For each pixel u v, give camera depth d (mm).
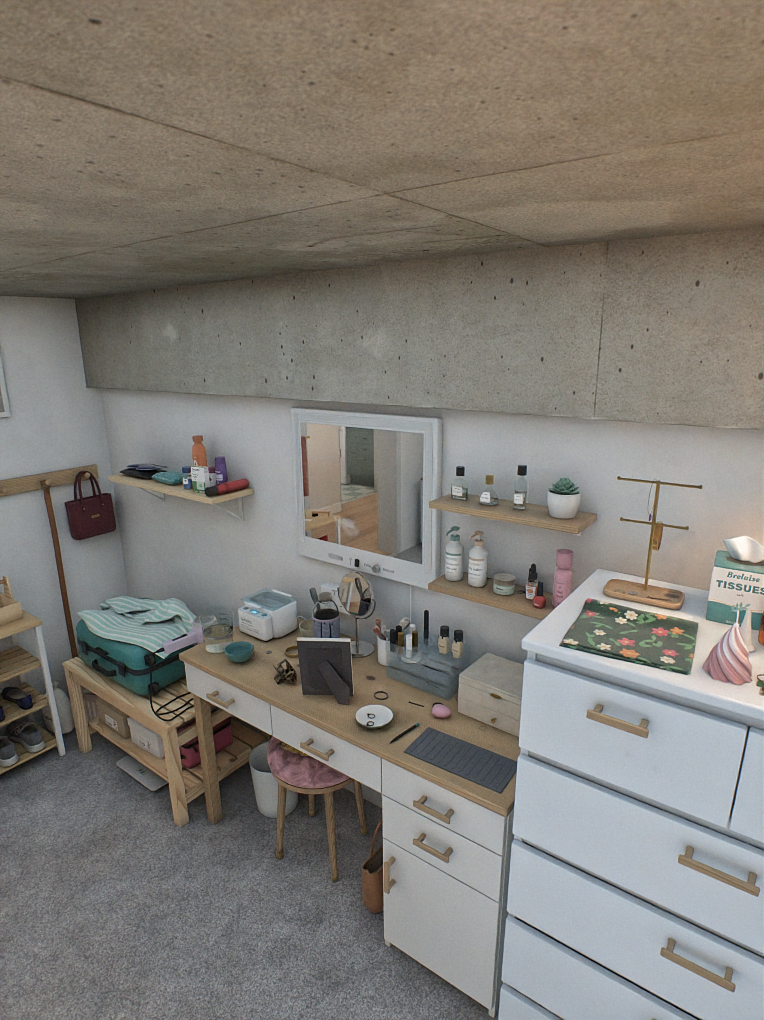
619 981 1241
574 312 1439
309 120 613
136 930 1877
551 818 1242
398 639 1885
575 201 974
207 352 2278
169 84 521
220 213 1043
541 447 1643
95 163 742
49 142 660
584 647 1136
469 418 1754
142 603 2596
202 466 2313
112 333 2633
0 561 2681
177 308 2325
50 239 1252
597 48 462
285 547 2373
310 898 1993
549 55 474
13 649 2705
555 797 1224
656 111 589
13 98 539
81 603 3027
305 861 2141
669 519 1485
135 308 2489
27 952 1799
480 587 1765
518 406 1581
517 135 662
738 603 1207
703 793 1035
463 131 650
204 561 2730
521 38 447
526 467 1601
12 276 1864
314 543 2219
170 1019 1618
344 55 473
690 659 1088
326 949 1818
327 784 1935
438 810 1531
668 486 1468
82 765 2639
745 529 1387
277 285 1988
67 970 1747
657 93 546
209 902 1978
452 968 1643
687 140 674
